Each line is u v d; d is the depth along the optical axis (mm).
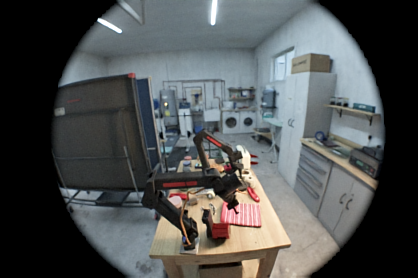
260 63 4652
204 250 647
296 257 1270
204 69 5230
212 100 5581
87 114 1397
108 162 1606
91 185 1686
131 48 4271
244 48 5094
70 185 1671
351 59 1499
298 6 2148
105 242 1417
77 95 1355
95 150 1551
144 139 1553
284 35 3012
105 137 1515
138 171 1663
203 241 693
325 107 1911
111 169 1635
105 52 4226
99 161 1595
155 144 1990
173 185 527
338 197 1373
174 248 654
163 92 4832
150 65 5053
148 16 2449
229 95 5272
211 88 5447
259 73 4820
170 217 564
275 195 2203
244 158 1293
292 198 2109
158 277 1130
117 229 1625
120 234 1560
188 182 538
